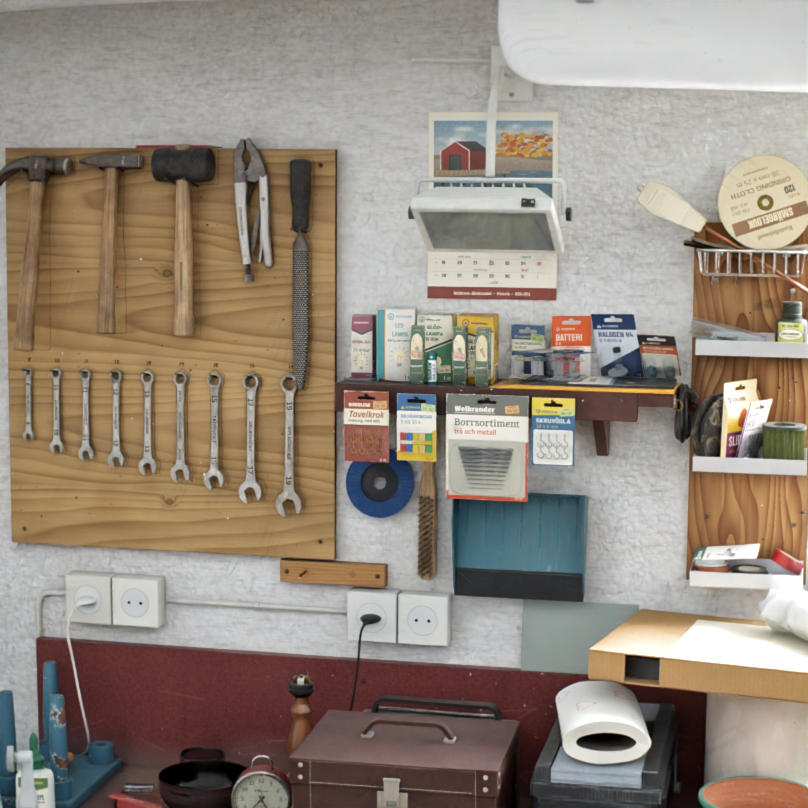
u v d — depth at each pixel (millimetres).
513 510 3013
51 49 3107
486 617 3055
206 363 3085
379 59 2986
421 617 3037
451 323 2940
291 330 3046
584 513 2943
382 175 3007
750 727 2719
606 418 2832
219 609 3157
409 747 2697
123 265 3097
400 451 2889
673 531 2970
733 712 2740
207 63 3050
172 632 3181
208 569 3152
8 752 2682
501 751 2680
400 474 3039
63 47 3102
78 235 3109
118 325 3112
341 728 2787
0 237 3166
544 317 2976
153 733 3187
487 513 3021
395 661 3087
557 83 2505
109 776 3122
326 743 2713
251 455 3071
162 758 3189
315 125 3022
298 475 3072
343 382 2929
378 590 3068
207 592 3158
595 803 2627
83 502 3163
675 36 2387
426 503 3019
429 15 2960
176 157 3002
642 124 2906
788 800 2671
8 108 3136
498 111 2954
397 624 3057
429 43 2965
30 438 3171
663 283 2928
